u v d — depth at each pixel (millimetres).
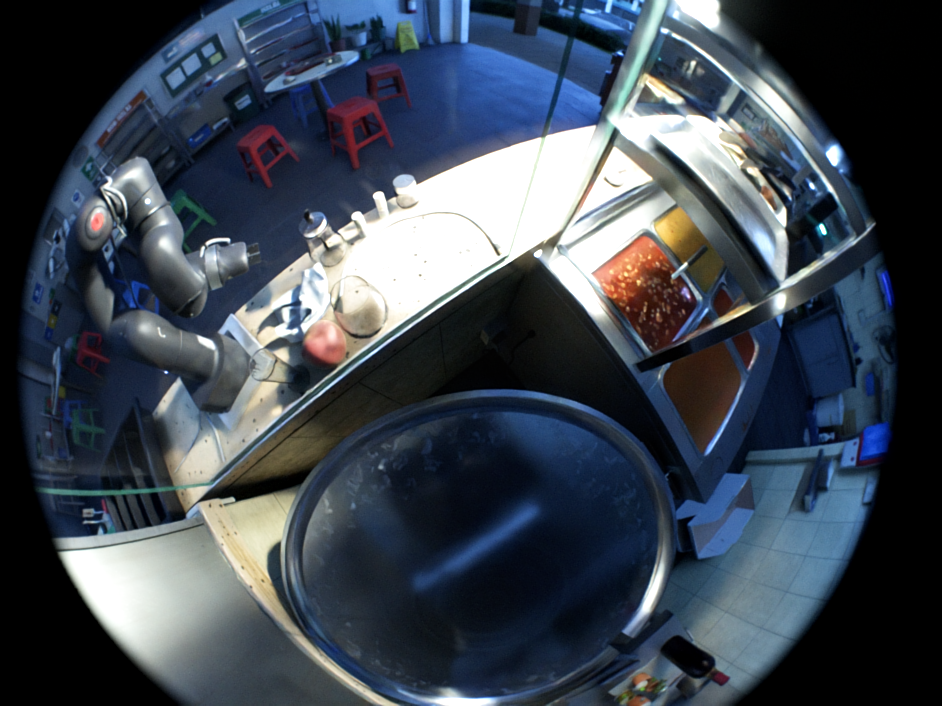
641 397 531
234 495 580
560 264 567
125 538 139
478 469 447
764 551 572
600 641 354
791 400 1339
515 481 443
